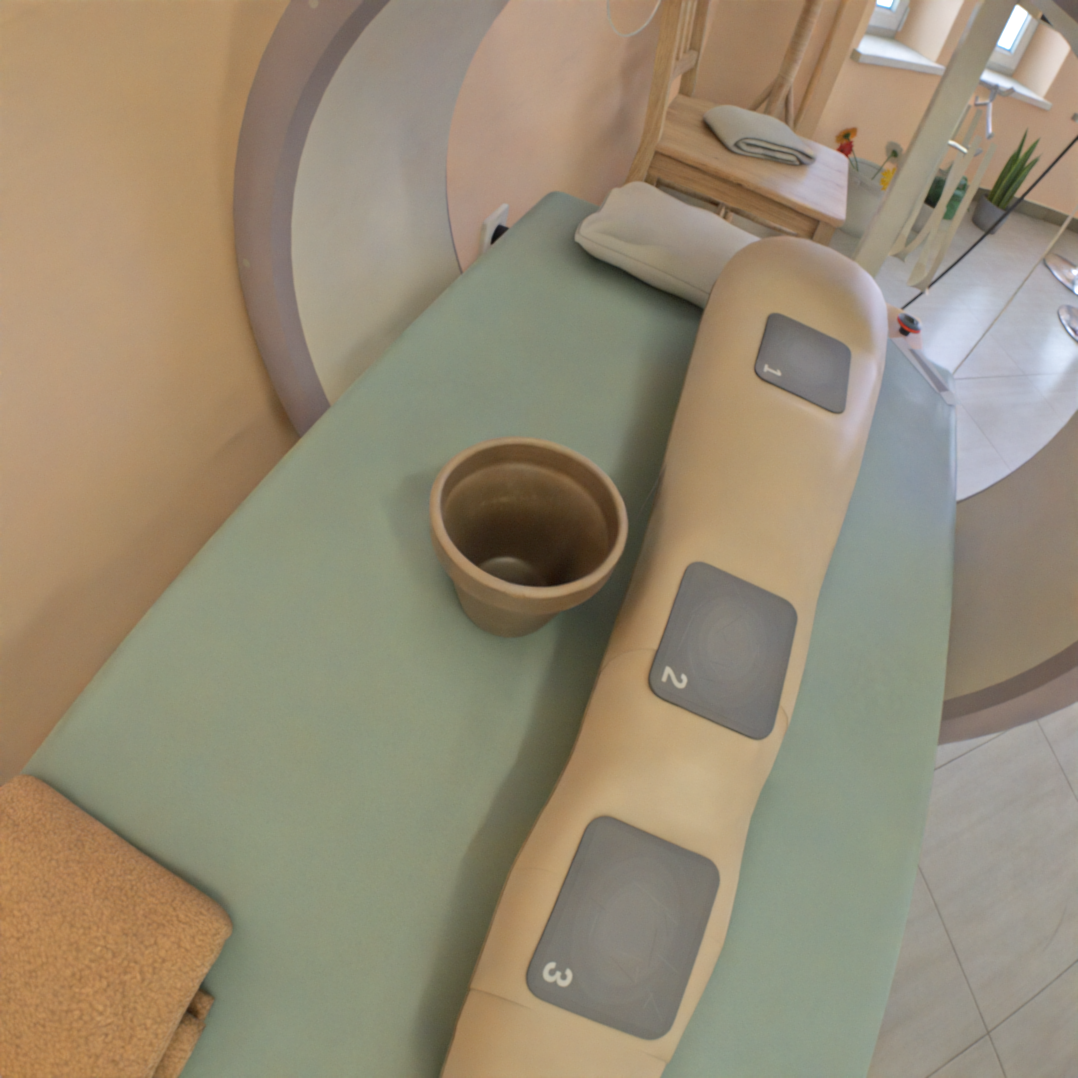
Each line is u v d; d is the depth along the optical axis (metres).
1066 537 0.537
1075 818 1.110
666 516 0.445
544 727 0.444
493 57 0.839
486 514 0.475
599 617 0.497
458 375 0.616
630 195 0.773
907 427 0.684
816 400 0.471
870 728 0.476
